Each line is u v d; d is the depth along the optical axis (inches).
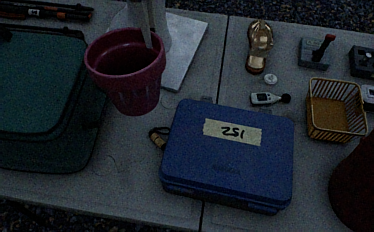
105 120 34.47
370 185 23.28
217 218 29.07
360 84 38.04
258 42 40.51
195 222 28.83
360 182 24.32
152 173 31.27
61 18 42.32
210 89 37.19
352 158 26.93
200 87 37.26
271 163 26.71
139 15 21.44
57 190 30.14
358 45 41.62
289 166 26.62
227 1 91.25
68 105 25.62
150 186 30.55
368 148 23.95
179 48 39.72
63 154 27.13
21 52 28.10
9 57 27.66
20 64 27.32
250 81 37.92
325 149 33.19
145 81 20.36
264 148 27.46
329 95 37.03
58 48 28.39
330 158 32.64
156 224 29.03
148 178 30.98
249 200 26.07
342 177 27.53
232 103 36.11
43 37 28.90
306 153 32.89
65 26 40.76
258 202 26.00
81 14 42.72
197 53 40.21
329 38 34.14
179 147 27.31
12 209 57.73
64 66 27.15
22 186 30.26
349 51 40.63
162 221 28.82
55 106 25.06
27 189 30.11
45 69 26.86
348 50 41.07
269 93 36.08
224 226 28.70
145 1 21.14
